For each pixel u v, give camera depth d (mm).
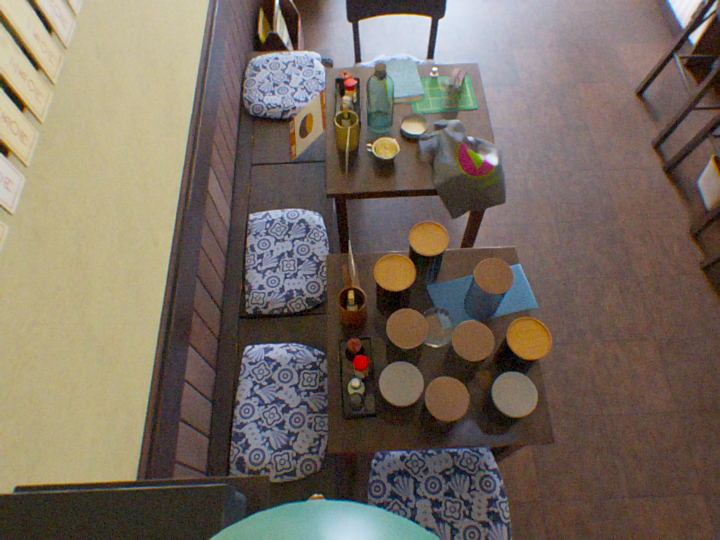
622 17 3182
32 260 805
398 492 1522
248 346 1778
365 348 1497
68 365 889
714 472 1979
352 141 1796
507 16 3206
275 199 2080
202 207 1618
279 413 1654
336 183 1777
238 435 1629
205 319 1667
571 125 2790
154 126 1315
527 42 3095
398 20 3207
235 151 2178
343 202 1847
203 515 603
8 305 745
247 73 2375
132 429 1119
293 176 2131
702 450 2016
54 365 849
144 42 1275
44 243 837
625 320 2270
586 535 1889
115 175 1093
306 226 1977
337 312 1557
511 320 1534
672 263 2395
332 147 1851
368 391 1439
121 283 1098
